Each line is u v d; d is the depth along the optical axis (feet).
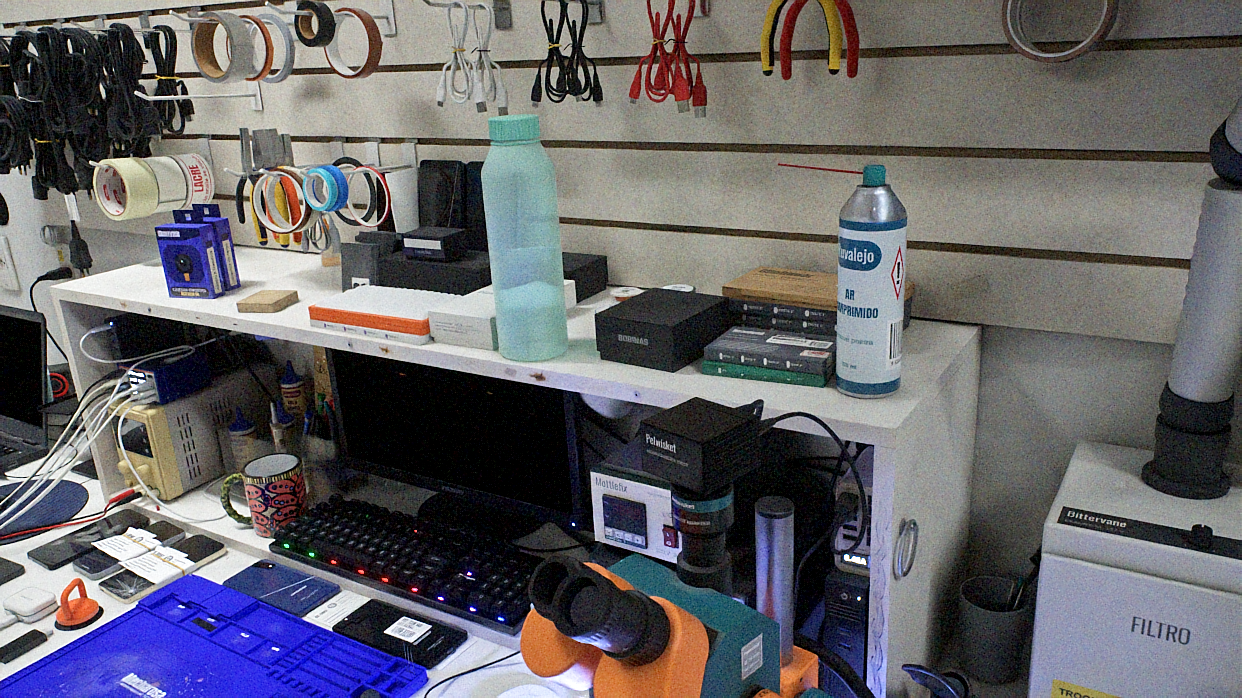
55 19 5.795
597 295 4.073
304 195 4.181
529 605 3.824
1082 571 2.755
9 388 5.985
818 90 3.443
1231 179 2.556
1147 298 3.089
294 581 4.285
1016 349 3.416
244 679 3.679
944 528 3.331
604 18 3.805
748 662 2.281
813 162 3.535
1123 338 3.163
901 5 3.209
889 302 2.741
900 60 3.264
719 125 3.686
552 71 4.007
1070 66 3.003
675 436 2.224
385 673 3.609
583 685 2.287
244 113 5.096
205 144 5.332
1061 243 3.174
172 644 3.920
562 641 2.252
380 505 4.857
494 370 3.361
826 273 3.544
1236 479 2.976
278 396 5.504
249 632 3.962
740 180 3.710
